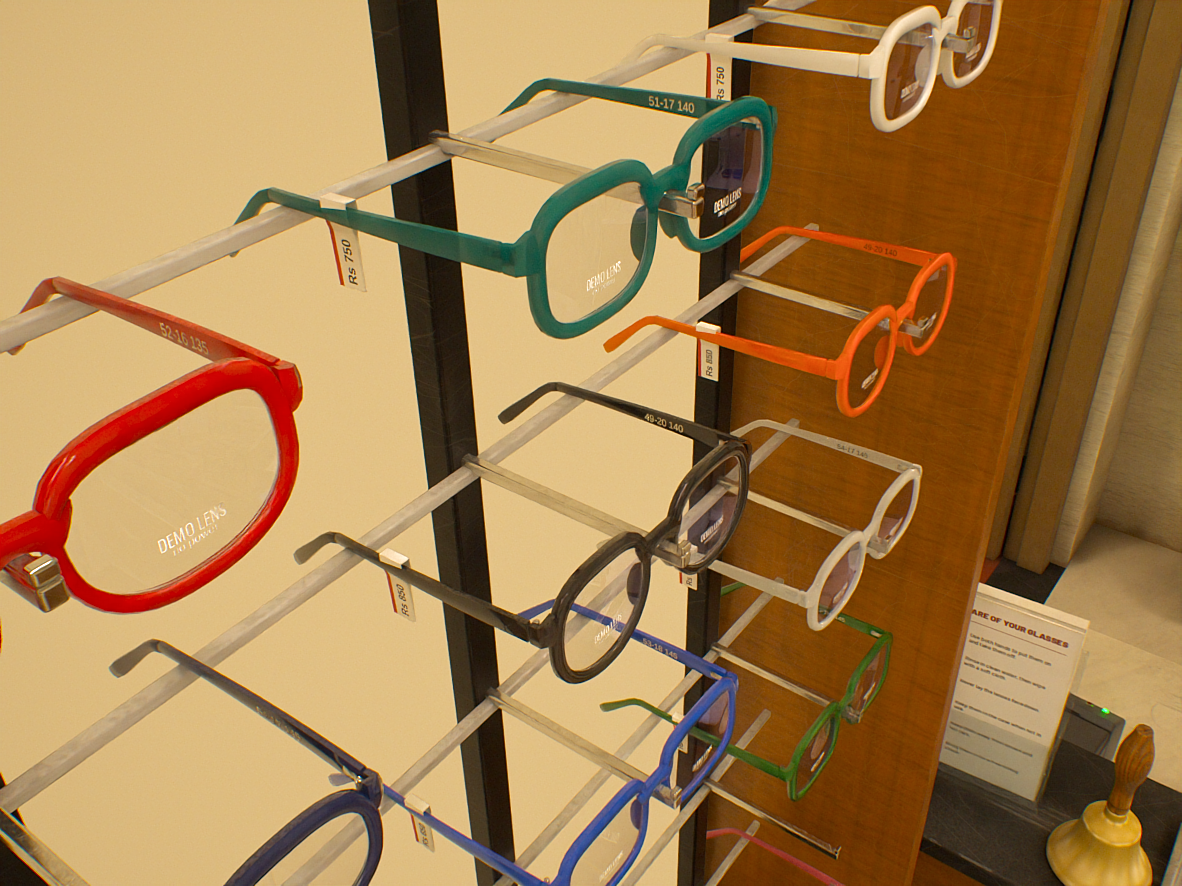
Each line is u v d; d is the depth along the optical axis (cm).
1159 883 94.0
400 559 40.6
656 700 86.3
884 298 69.2
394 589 41.8
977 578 76.0
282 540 48.1
